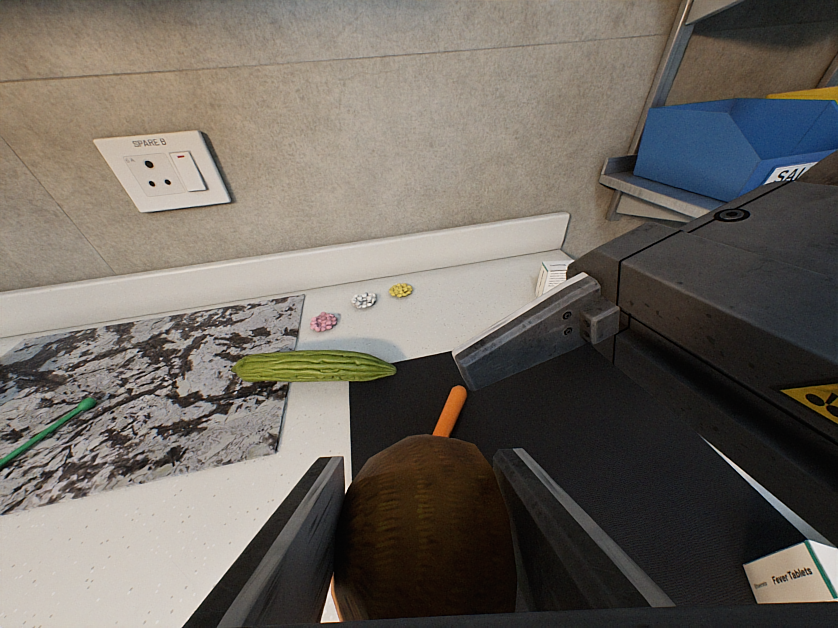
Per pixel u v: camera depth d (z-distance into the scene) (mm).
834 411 60
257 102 364
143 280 446
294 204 442
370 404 318
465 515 66
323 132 395
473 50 375
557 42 387
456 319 423
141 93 340
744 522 218
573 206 538
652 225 102
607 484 243
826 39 452
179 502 256
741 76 459
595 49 400
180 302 479
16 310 437
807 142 382
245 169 403
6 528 250
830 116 362
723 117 346
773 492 83
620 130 472
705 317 77
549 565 50
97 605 207
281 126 383
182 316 468
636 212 503
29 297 429
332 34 341
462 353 114
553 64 400
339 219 469
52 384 371
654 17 392
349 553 68
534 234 533
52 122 340
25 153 352
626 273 95
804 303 66
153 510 252
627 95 443
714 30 415
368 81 372
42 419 330
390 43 355
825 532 75
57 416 332
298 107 374
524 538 62
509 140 448
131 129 356
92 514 253
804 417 66
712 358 81
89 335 445
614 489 240
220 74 343
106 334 444
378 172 438
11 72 312
